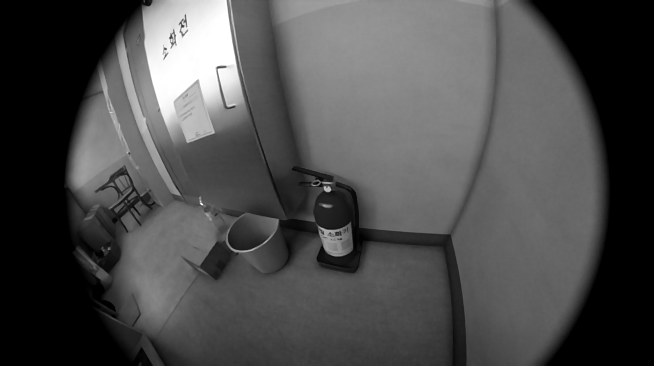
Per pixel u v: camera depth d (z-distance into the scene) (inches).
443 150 18.18
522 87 7.01
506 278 9.20
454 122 15.66
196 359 12.38
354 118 19.38
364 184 24.99
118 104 25.37
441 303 19.36
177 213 50.77
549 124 5.17
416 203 24.25
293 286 26.11
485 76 10.96
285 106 20.40
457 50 10.63
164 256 31.53
